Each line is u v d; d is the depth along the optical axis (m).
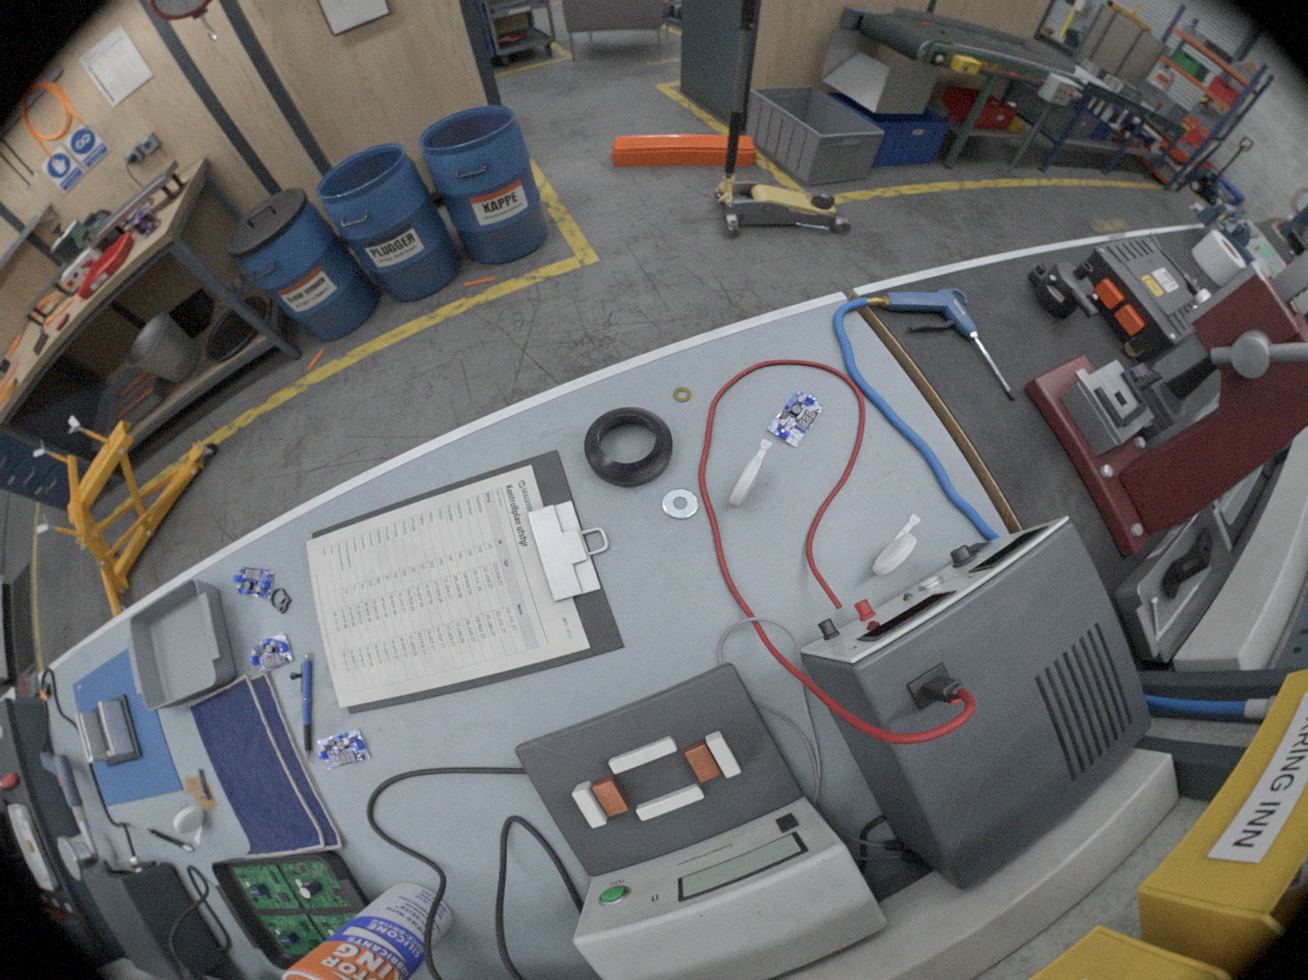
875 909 0.235
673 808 0.346
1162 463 0.381
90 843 0.222
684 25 1.753
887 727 0.275
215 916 0.268
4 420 0.648
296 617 0.432
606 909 0.268
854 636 0.356
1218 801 0.075
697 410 0.509
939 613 0.302
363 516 0.467
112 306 1.116
